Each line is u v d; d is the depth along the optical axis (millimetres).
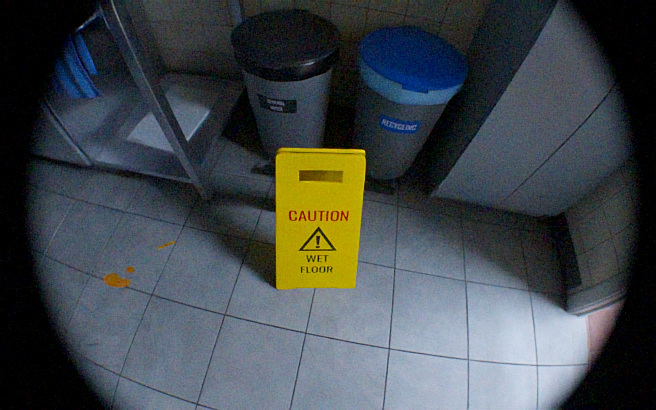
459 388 860
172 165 1052
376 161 1156
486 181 1068
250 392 818
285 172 624
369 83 873
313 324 949
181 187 1209
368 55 844
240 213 1162
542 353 927
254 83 919
